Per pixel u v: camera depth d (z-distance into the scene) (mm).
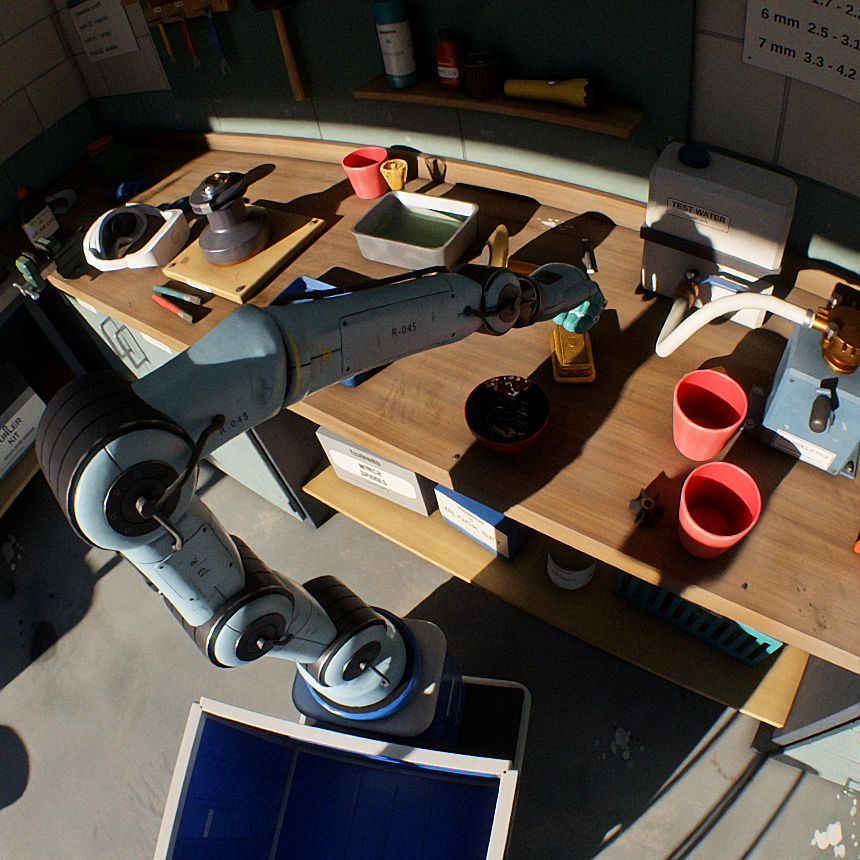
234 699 1559
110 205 1635
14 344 2065
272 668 1608
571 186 1160
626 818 1218
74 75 1778
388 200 1208
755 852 1071
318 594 773
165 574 454
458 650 1578
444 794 1169
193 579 480
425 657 964
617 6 787
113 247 1366
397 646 862
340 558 1800
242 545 606
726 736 1292
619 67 883
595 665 1489
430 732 950
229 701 1556
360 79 1218
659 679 1431
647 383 905
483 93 995
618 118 904
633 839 1179
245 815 1016
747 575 694
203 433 408
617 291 1037
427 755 817
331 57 1203
